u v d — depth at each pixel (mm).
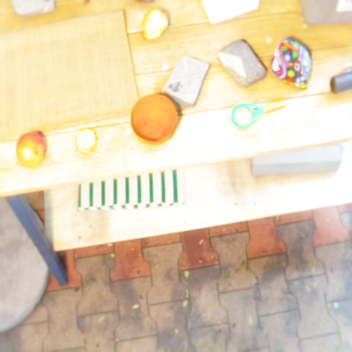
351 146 1921
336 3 1364
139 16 1456
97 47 1407
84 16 1443
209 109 1335
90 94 1347
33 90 1355
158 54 1402
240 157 1293
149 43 1418
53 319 1924
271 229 2056
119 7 1470
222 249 2026
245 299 1947
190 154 1281
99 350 1878
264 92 1351
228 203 1836
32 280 1921
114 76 1369
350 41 1416
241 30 1432
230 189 1857
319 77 1369
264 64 1386
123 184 1863
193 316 1924
